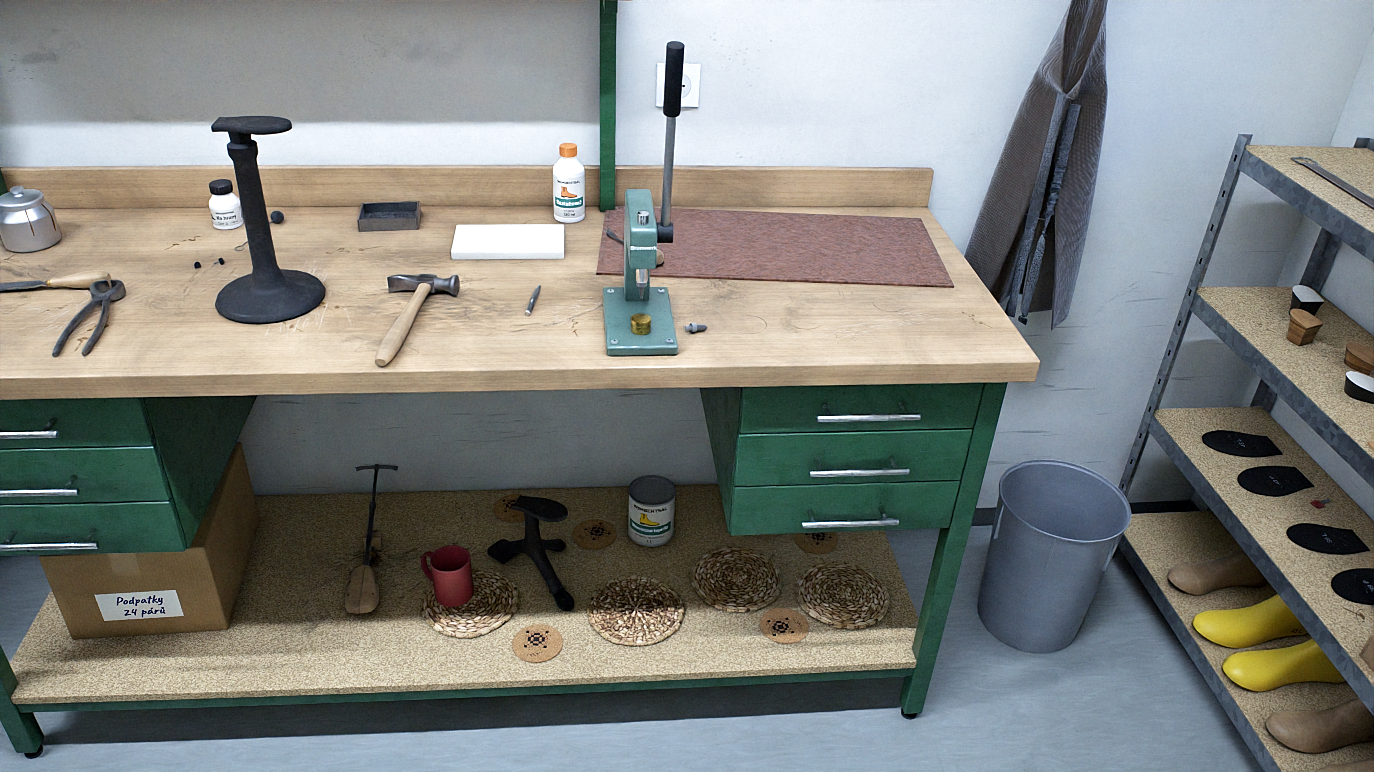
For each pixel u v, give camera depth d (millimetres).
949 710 2148
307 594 2100
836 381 1592
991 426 1710
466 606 2086
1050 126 1894
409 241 1872
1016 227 2041
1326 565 1920
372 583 2094
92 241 1821
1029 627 2250
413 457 2365
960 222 2171
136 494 1615
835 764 2023
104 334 1554
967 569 2518
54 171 1892
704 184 2041
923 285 1806
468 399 2293
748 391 1622
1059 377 2423
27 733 1893
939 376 1606
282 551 2204
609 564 2219
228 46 1827
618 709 2114
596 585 2163
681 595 2150
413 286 1695
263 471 2345
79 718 2023
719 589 2160
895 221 2035
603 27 1824
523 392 2297
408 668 1950
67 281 1655
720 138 2017
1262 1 1967
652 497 2230
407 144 1961
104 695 1857
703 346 1601
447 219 1960
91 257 1768
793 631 2073
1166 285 2310
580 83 1930
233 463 2103
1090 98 1904
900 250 1921
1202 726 2134
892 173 2067
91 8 1766
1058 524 2373
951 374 1606
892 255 1901
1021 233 2119
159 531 1660
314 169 1943
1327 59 2046
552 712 2100
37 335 1543
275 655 1960
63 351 1508
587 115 1965
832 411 1660
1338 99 2097
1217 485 2119
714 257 1859
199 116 1890
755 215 2028
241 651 1964
